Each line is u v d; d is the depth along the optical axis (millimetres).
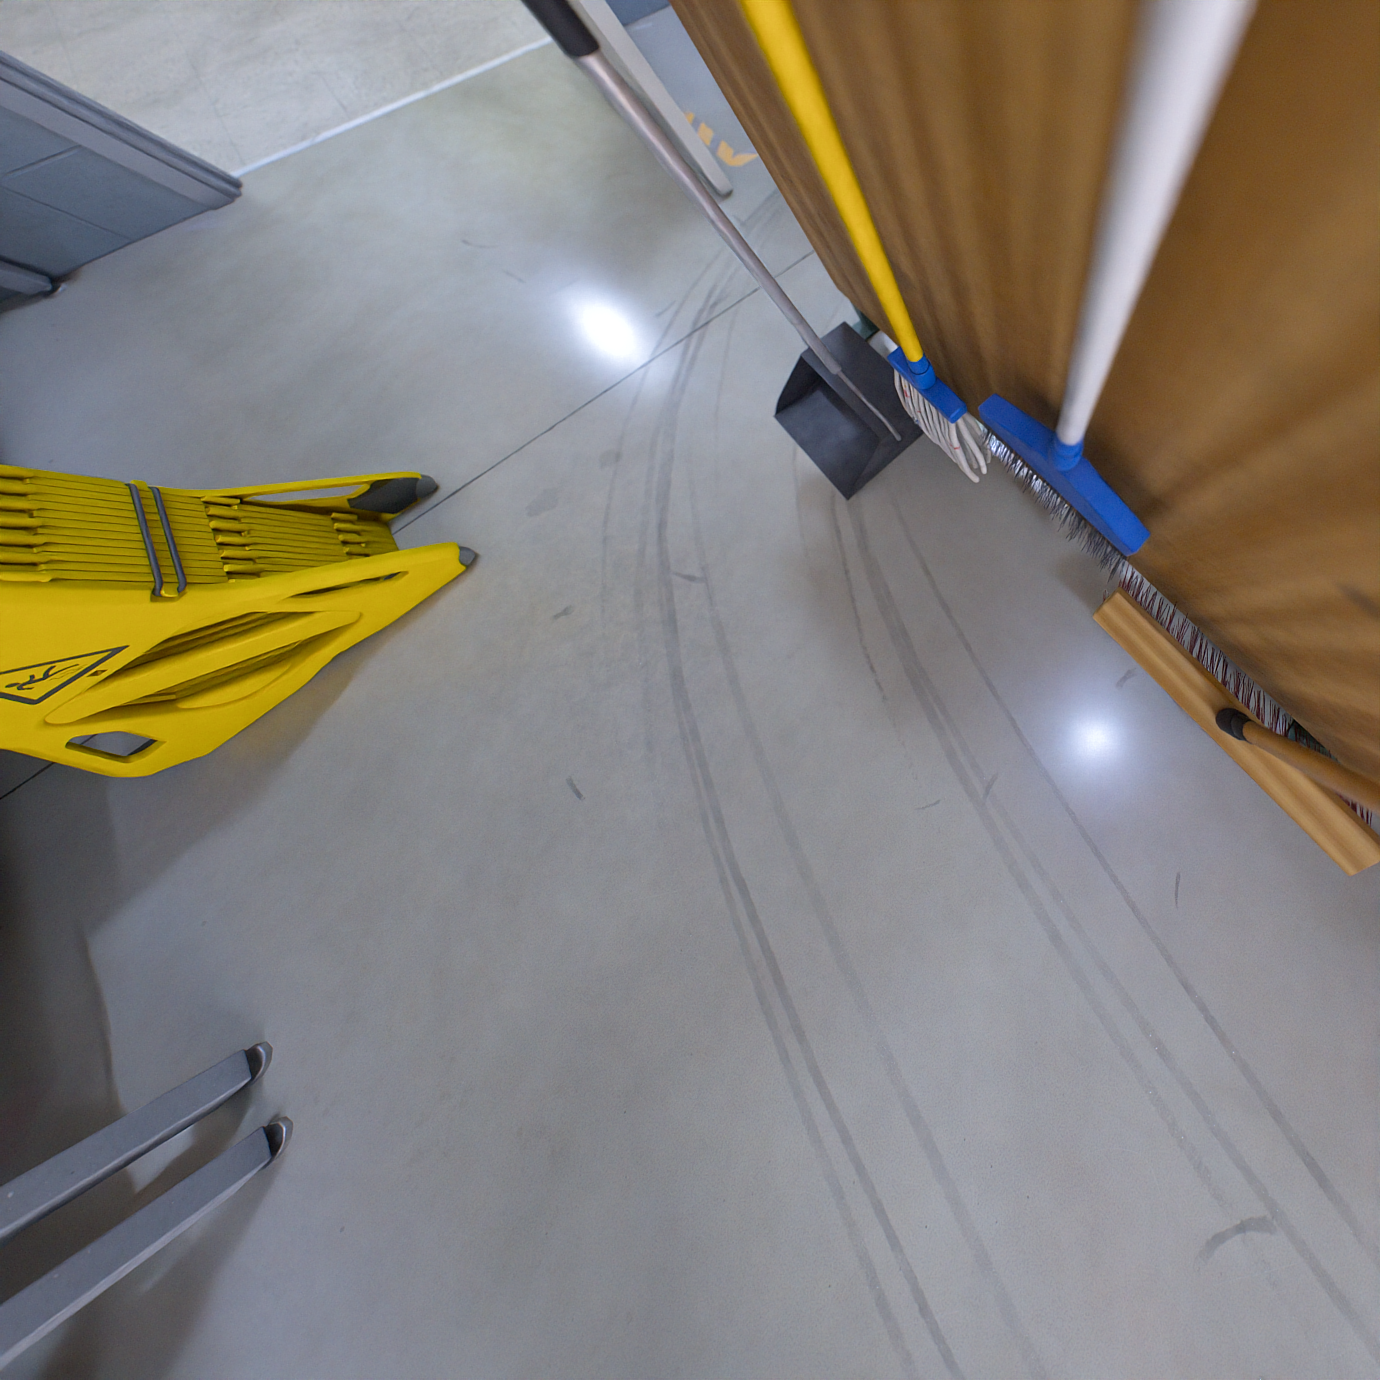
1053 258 340
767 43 265
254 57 1653
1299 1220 644
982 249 412
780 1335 605
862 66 349
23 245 1208
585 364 1170
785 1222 641
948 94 298
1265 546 408
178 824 807
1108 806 824
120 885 775
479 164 1448
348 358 1173
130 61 1641
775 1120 677
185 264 1288
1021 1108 683
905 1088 690
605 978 735
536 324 1216
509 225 1350
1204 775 842
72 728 683
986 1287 620
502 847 797
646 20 1754
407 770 839
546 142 1488
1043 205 306
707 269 1290
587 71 405
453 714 873
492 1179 654
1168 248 252
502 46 1686
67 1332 603
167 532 711
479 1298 615
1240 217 209
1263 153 183
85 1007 719
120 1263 540
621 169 1442
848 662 911
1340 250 187
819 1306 614
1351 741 608
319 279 1270
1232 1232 639
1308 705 637
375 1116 677
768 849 798
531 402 1128
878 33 308
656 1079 692
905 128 366
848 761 848
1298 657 538
